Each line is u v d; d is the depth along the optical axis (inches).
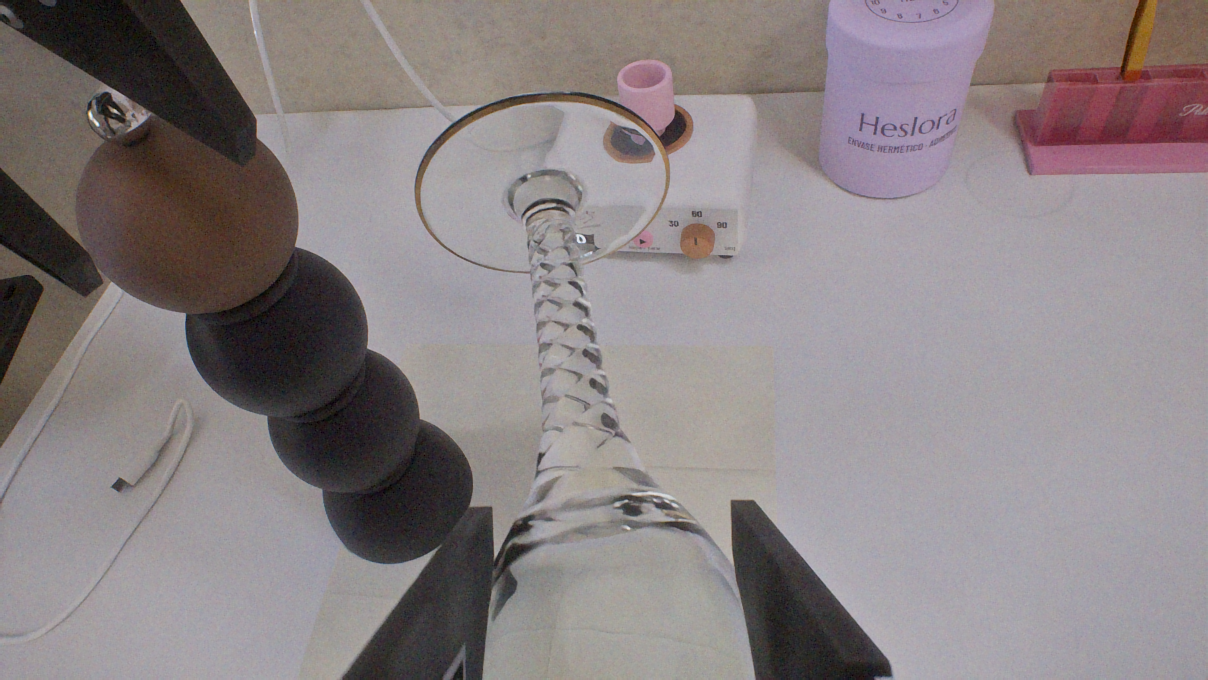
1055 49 19.59
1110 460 13.83
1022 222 17.45
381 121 23.60
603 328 17.41
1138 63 16.77
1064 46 19.50
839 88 17.07
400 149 22.60
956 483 14.00
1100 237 16.87
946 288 16.66
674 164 17.30
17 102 26.17
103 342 19.56
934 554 13.30
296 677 13.66
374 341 18.20
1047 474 13.85
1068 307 15.91
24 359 40.92
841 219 18.33
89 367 19.09
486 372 17.13
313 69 23.37
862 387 15.50
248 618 14.47
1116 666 11.86
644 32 20.86
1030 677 11.95
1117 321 15.54
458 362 17.42
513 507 15.03
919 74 15.64
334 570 14.79
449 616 4.28
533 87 22.77
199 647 14.26
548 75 22.37
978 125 19.58
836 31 16.18
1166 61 19.42
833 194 18.87
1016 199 17.89
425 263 19.54
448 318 18.29
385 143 22.89
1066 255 16.72
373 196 21.47
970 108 20.01
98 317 20.15
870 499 14.07
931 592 12.93
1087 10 18.70
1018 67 20.12
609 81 22.24
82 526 16.27
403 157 22.34
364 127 23.54
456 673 4.36
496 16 21.10
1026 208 17.69
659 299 17.68
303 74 23.57
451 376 17.21
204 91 6.39
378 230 20.57
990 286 16.52
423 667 3.67
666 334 17.04
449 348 17.71
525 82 22.67
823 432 15.02
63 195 29.73
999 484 13.87
